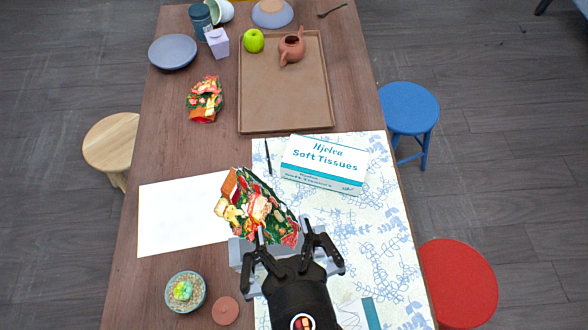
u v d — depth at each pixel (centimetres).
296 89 115.4
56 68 223.0
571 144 191.2
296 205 94.5
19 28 242.7
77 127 199.4
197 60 123.1
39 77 219.2
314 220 92.0
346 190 93.4
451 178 181.2
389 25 241.5
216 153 103.6
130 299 83.1
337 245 88.9
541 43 231.4
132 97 210.4
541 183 179.3
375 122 108.9
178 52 123.9
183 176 99.7
